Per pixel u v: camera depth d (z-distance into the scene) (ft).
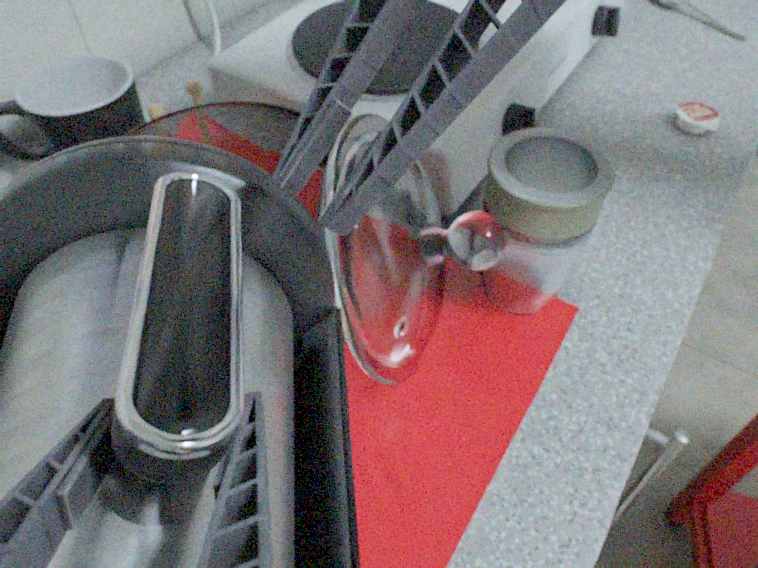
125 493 0.420
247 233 0.716
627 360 1.423
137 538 0.430
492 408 1.333
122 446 0.369
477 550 1.142
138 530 0.434
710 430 4.545
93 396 0.508
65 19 1.922
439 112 0.543
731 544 3.542
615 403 1.348
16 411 0.517
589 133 2.012
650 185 1.838
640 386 1.377
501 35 0.515
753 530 3.595
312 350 0.828
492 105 1.704
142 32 2.178
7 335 0.631
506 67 1.819
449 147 1.568
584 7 2.103
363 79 0.609
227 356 0.427
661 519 4.113
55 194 0.657
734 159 1.920
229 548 0.342
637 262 1.629
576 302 1.537
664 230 1.710
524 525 1.173
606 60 2.319
